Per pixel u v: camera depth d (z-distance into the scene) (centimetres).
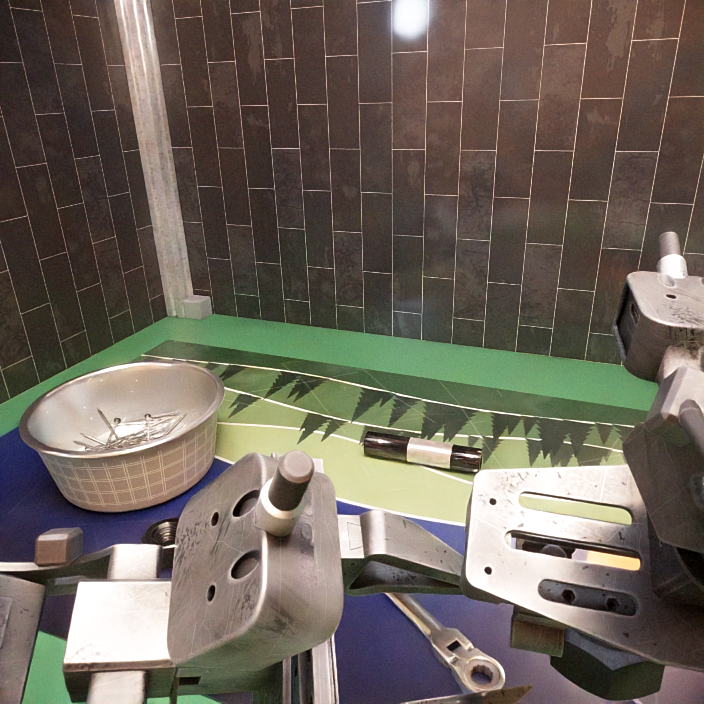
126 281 103.2
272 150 96.8
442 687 42.0
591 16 73.6
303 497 14.1
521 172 83.8
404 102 86.1
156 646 19.0
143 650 18.9
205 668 19.3
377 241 96.2
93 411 70.9
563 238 85.2
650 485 16.3
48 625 47.9
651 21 71.6
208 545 16.0
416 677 42.8
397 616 47.8
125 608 19.5
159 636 19.3
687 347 20.8
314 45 87.7
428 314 97.9
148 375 73.1
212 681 20.9
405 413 77.3
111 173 96.8
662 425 13.7
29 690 43.1
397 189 91.6
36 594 21.5
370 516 25.4
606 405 77.7
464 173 86.8
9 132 79.4
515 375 87.1
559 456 67.5
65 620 48.3
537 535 20.9
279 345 99.9
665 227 79.8
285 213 100.5
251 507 15.5
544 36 76.3
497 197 86.4
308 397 82.0
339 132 91.4
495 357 93.1
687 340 20.7
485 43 79.2
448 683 42.3
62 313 91.4
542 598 19.5
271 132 95.7
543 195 83.9
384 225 94.7
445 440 71.2
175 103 100.1
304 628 14.1
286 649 14.9
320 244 100.3
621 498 21.2
